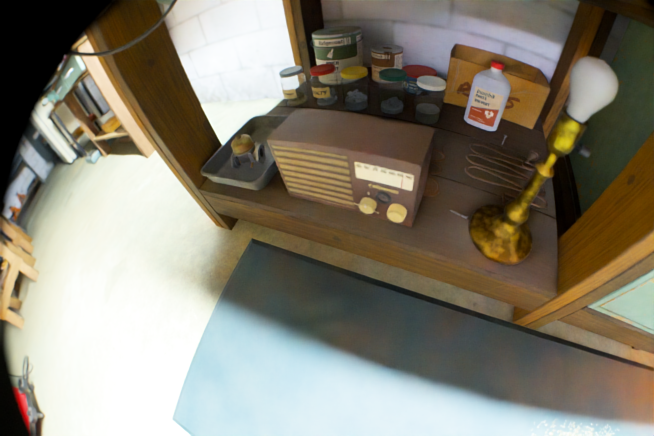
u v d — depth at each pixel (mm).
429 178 512
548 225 467
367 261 662
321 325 586
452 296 622
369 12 581
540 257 435
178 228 728
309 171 400
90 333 552
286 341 569
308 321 590
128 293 625
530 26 446
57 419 353
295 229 548
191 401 495
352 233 481
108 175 964
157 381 514
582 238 359
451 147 559
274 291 621
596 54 339
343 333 578
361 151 330
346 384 531
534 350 550
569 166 567
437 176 520
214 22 619
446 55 673
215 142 516
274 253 665
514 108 580
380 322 588
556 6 335
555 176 586
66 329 544
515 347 556
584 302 382
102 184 933
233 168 544
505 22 473
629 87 258
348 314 597
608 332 439
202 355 547
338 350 562
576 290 361
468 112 575
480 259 434
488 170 520
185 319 595
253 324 585
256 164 544
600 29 265
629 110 277
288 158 380
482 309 606
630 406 452
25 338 467
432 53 683
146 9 135
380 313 597
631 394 467
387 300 610
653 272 233
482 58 604
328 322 589
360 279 633
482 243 430
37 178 1274
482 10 465
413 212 413
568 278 381
